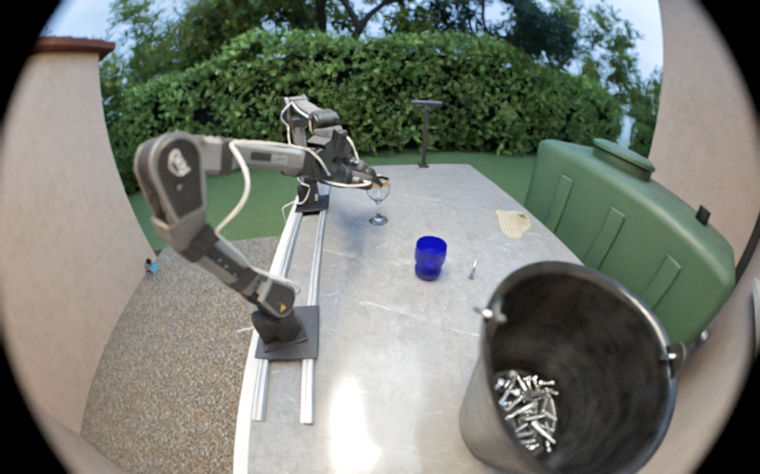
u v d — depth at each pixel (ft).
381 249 2.413
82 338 2.080
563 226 2.908
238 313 4.634
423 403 1.168
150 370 2.926
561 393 0.968
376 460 0.881
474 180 4.020
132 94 8.224
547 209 3.226
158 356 3.273
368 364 1.402
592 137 15.206
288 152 1.119
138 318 3.933
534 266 0.912
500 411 0.454
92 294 2.859
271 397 1.156
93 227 3.159
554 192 3.021
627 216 1.768
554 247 2.372
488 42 10.694
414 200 3.324
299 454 0.877
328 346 1.509
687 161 1.977
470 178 4.097
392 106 12.655
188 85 9.626
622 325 0.701
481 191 3.624
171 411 2.397
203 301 4.802
